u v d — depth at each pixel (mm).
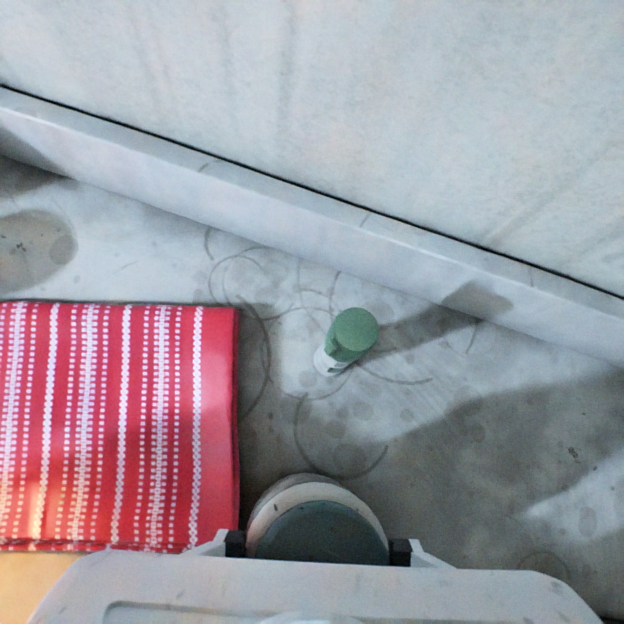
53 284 357
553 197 241
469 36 171
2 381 328
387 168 263
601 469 360
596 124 189
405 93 208
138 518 309
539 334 370
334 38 192
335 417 352
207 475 321
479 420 361
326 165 279
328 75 213
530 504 350
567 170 219
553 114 192
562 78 174
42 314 337
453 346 373
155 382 335
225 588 175
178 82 251
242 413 347
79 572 179
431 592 177
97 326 338
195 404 332
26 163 375
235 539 235
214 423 325
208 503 314
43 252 362
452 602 170
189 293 364
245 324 363
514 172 233
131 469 321
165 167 307
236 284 369
